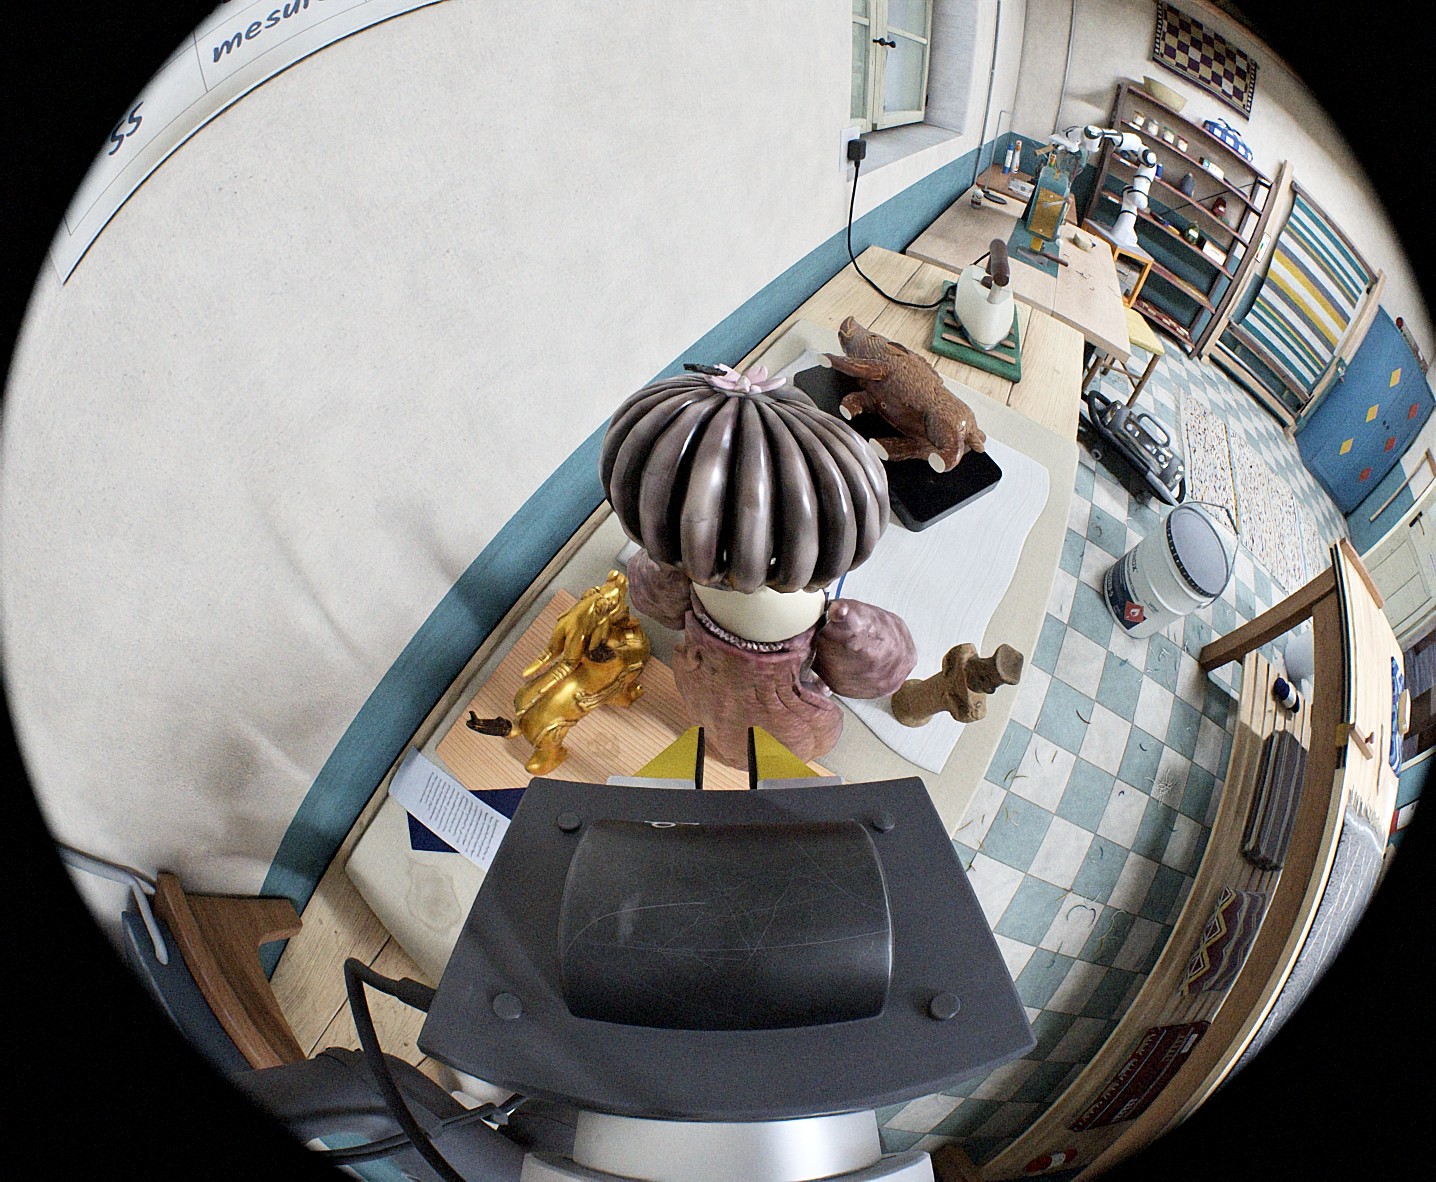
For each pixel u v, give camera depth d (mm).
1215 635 1107
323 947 244
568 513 508
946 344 636
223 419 147
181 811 128
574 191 286
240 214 93
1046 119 1653
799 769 140
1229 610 1136
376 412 252
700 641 137
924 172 929
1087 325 868
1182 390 1801
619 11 179
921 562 460
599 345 416
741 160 413
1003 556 454
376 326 220
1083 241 1118
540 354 360
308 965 219
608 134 270
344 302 190
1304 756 507
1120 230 1611
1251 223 970
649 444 63
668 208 380
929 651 412
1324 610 465
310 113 88
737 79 320
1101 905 753
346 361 213
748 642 125
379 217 176
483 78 160
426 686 413
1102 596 1272
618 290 395
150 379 86
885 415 490
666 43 233
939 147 932
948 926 62
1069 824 927
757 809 102
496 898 69
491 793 363
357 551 284
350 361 215
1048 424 565
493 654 442
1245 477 1453
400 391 262
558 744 350
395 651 357
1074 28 851
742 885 61
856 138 566
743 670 135
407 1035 200
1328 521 1206
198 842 139
